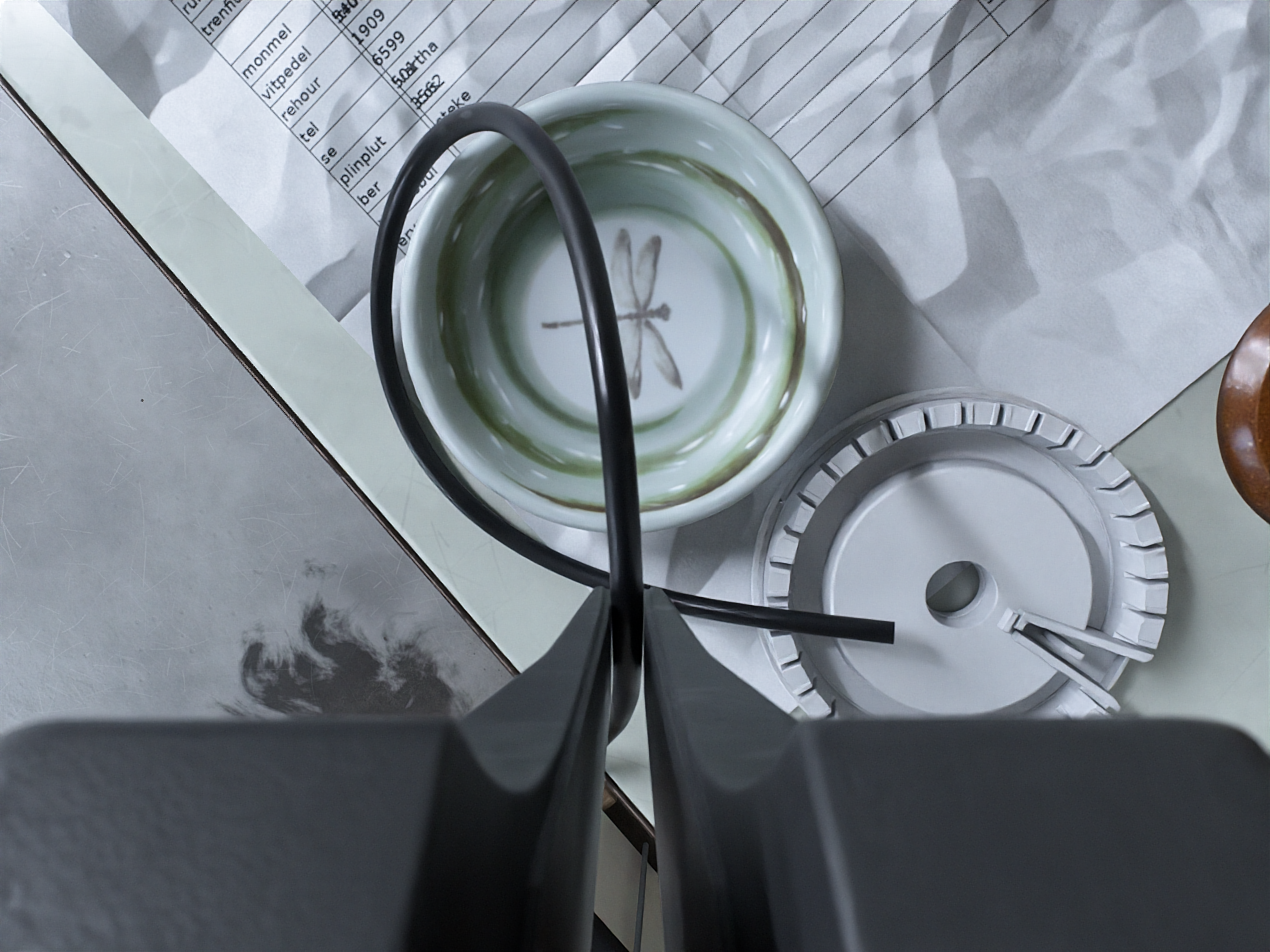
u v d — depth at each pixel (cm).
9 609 121.3
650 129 19.0
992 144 20.2
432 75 20.7
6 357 116.0
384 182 21.2
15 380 116.4
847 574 20.8
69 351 115.4
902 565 20.7
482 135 18.6
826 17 20.0
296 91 21.0
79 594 120.3
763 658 22.3
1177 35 19.6
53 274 114.0
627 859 110.9
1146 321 20.6
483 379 20.5
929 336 20.9
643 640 15.0
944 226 20.5
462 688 118.9
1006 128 20.1
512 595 22.6
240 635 119.8
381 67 20.8
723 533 21.9
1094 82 19.9
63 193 112.3
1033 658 20.9
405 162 18.7
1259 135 19.8
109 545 119.0
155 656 121.0
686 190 19.8
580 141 19.3
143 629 120.5
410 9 20.5
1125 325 20.6
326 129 21.1
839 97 20.2
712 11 20.1
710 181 19.5
